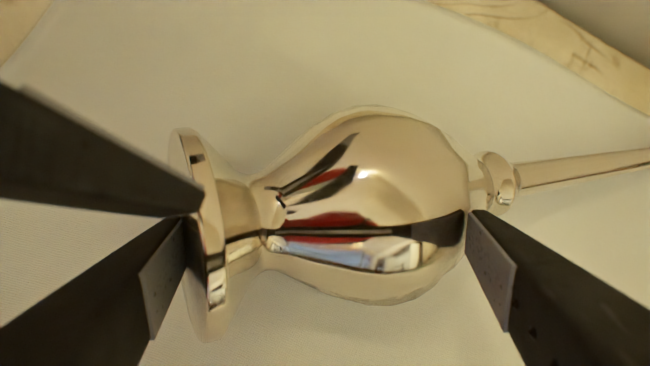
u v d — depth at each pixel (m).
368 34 0.226
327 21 0.224
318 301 0.176
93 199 0.071
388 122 0.137
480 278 0.125
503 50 0.240
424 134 0.138
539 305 0.093
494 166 0.169
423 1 0.241
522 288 0.100
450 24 0.239
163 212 0.083
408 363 0.174
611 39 0.272
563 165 0.188
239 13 0.216
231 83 0.202
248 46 0.210
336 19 0.226
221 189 0.112
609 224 0.215
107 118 0.185
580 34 0.257
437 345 0.179
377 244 0.126
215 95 0.198
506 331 0.110
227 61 0.205
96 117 0.184
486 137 0.219
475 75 0.230
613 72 0.251
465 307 0.186
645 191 0.225
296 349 0.168
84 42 0.194
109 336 0.089
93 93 0.187
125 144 0.074
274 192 0.131
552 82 0.239
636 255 0.211
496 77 0.233
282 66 0.210
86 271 0.103
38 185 0.064
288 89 0.206
